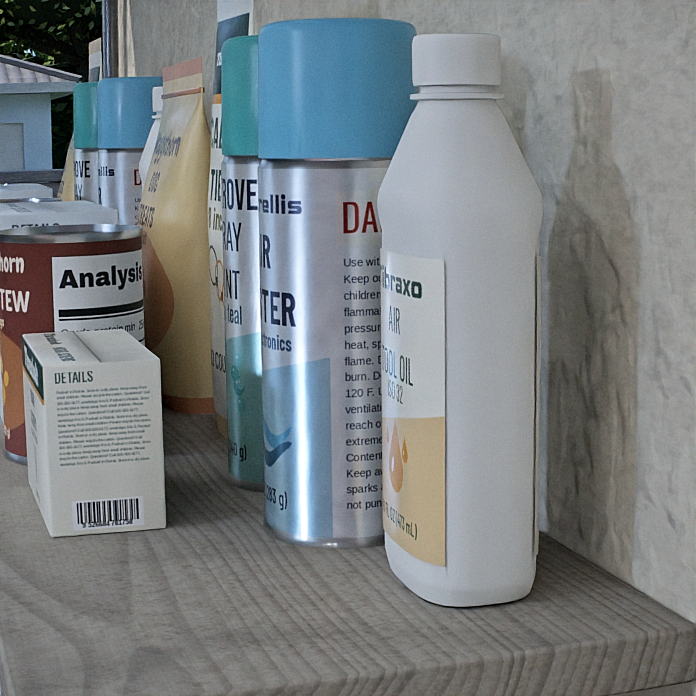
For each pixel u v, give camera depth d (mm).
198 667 432
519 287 468
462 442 471
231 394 652
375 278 544
